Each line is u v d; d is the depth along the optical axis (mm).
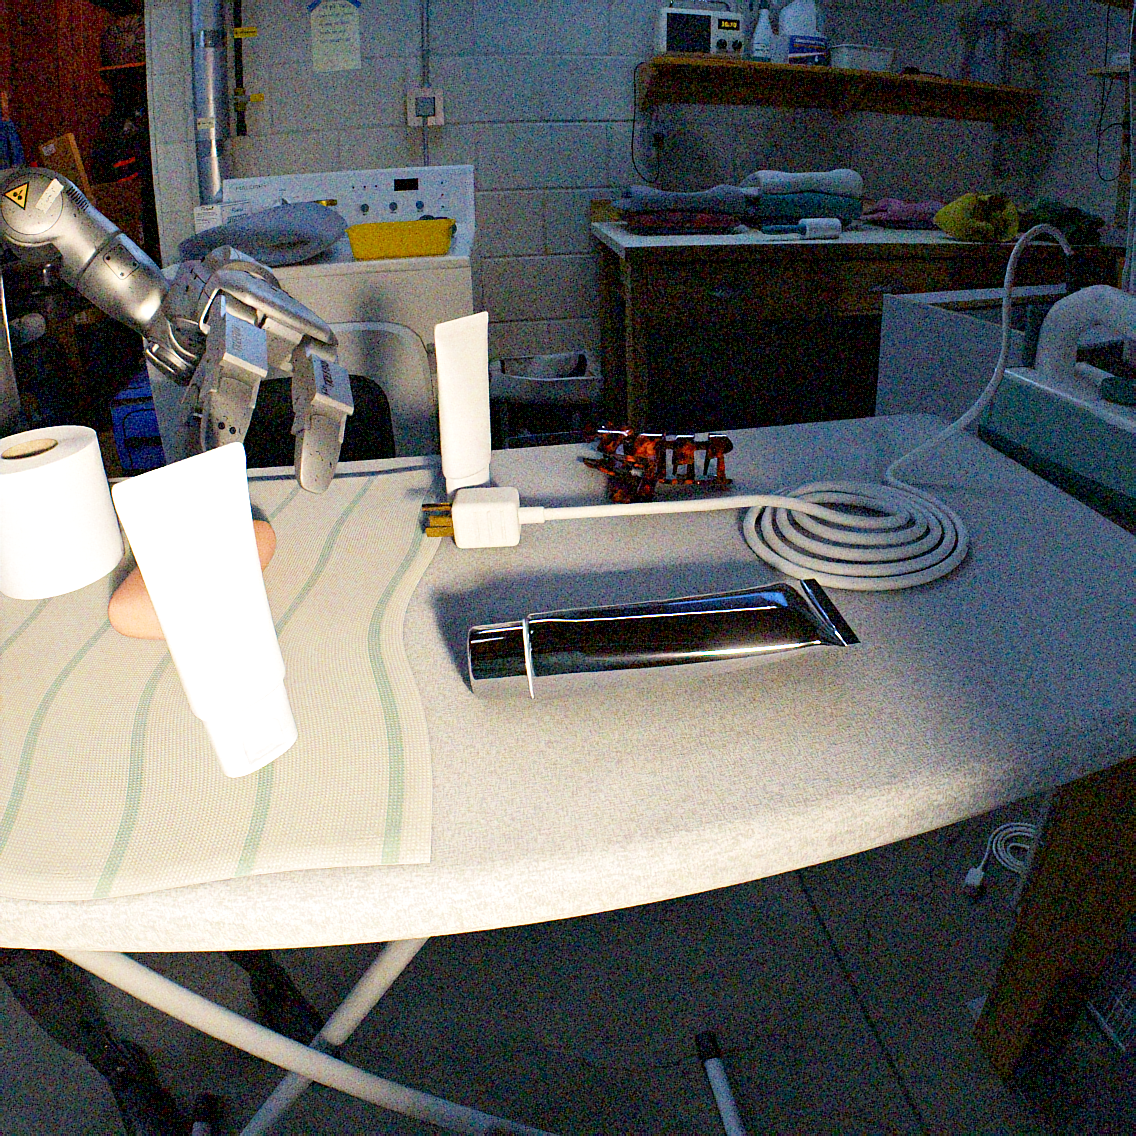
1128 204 2231
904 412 1635
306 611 336
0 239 494
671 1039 863
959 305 1602
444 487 478
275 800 224
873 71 2193
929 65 2491
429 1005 876
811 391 2708
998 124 2596
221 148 1837
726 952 1005
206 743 244
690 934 1035
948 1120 739
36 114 3058
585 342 2419
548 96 2170
